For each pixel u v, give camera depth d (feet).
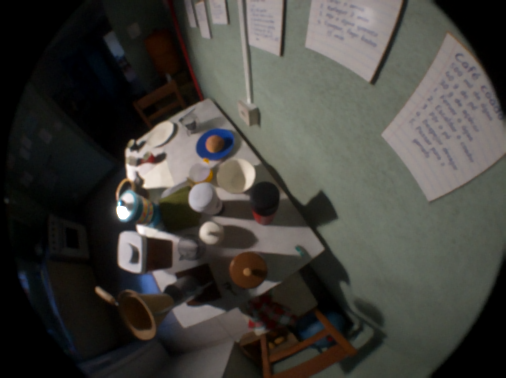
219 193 2.009
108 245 3.943
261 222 1.584
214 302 1.476
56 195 2.671
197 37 1.497
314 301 2.221
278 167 1.926
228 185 1.983
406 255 0.597
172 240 1.775
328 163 1.001
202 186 1.440
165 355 2.217
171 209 1.793
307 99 0.814
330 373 1.190
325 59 0.513
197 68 2.581
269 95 1.141
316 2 0.270
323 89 0.659
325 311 2.497
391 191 0.597
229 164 1.981
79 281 2.239
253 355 2.382
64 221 2.591
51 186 2.155
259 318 2.102
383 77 0.343
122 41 1.653
